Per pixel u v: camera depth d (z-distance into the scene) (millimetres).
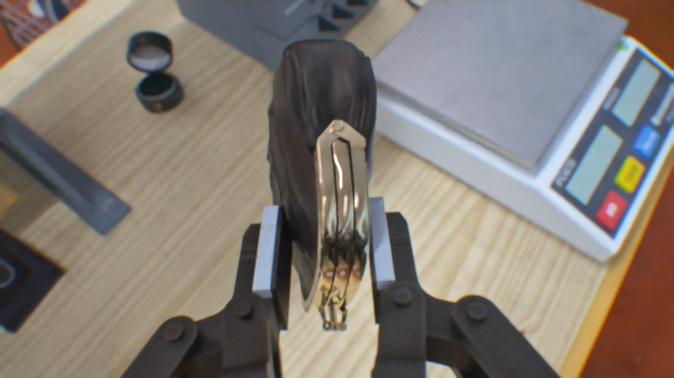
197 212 519
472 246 480
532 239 480
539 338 433
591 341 428
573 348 426
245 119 578
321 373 430
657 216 1438
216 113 585
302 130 140
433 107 457
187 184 537
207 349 128
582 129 463
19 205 537
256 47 585
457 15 517
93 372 441
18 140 427
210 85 608
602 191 444
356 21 650
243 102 591
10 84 633
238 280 144
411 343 117
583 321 439
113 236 511
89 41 664
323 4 550
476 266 470
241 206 519
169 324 129
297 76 144
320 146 135
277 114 151
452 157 483
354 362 433
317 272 142
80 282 487
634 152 466
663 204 1457
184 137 570
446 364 131
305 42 155
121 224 517
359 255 138
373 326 448
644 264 1368
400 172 528
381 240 145
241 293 134
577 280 457
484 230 488
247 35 577
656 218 1435
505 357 111
